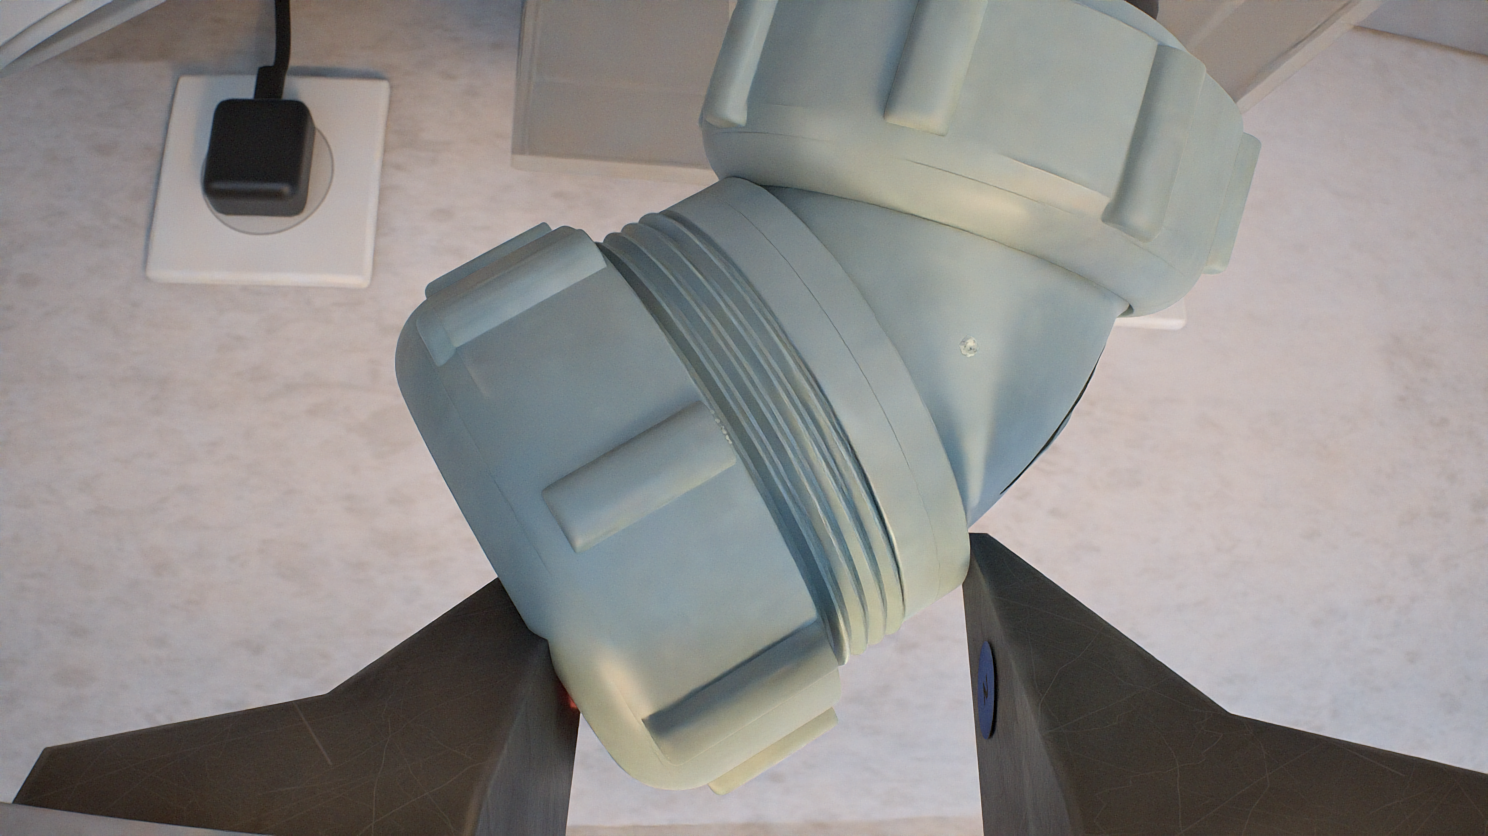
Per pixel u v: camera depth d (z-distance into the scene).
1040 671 0.104
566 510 0.103
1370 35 0.550
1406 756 0.089
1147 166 0.114
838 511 0.116
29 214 0.410
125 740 0.087
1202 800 0.084
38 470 0.391
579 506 0.103
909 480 0.118
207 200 0.413
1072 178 0.114
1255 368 0.492
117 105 0.425
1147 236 0.117
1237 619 0.465
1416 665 0.477
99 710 0.378
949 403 0.122
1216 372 0.488
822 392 0.115
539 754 0.104
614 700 0.110
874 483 0.116
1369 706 0.469
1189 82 0.114
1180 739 0.093
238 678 0.391
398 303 0.430
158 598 0.391
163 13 0.437
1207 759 0.090
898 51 0.114
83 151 0.419
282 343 0.419
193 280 0.410
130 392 0.404
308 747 0.089
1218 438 0.481
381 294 0.430
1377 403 0.501
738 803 0.414
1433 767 0.087
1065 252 0.119
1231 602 0.466
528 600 0.107
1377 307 0.513
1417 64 0.553
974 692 0.127
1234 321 0.495
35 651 0.378
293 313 0.422
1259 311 0.499
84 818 0.077
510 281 0.114
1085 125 0.114
